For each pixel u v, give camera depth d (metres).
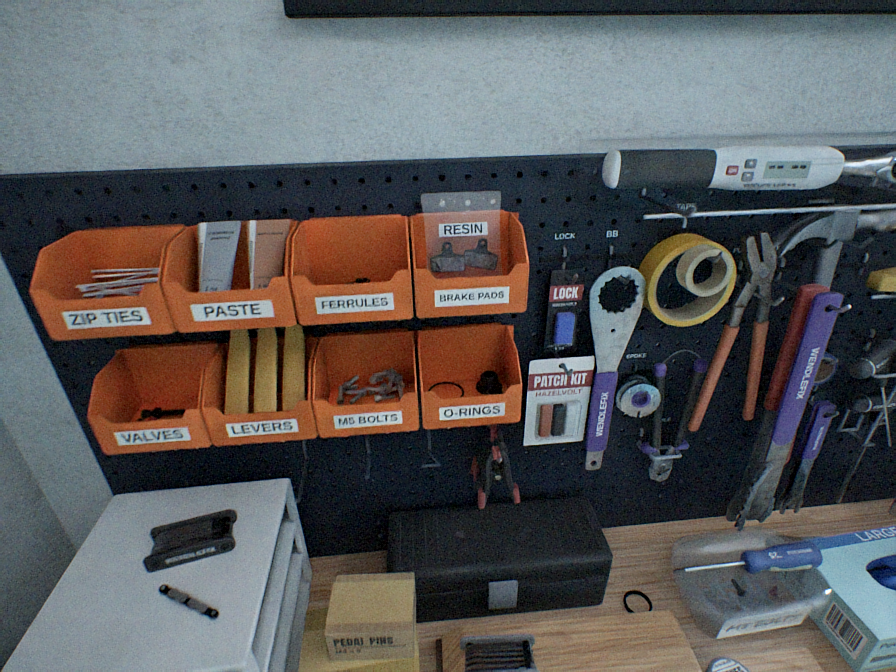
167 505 0.552
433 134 0.479
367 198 0.472
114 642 0.418
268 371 0.500
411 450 0.622
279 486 0.575
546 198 0.490
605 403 0.570
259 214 0.470
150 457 0.586
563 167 0.478
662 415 0.639
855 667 0.547
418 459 0.630
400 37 0.439
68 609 0.445
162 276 0.404
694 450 0.675
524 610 0.613
